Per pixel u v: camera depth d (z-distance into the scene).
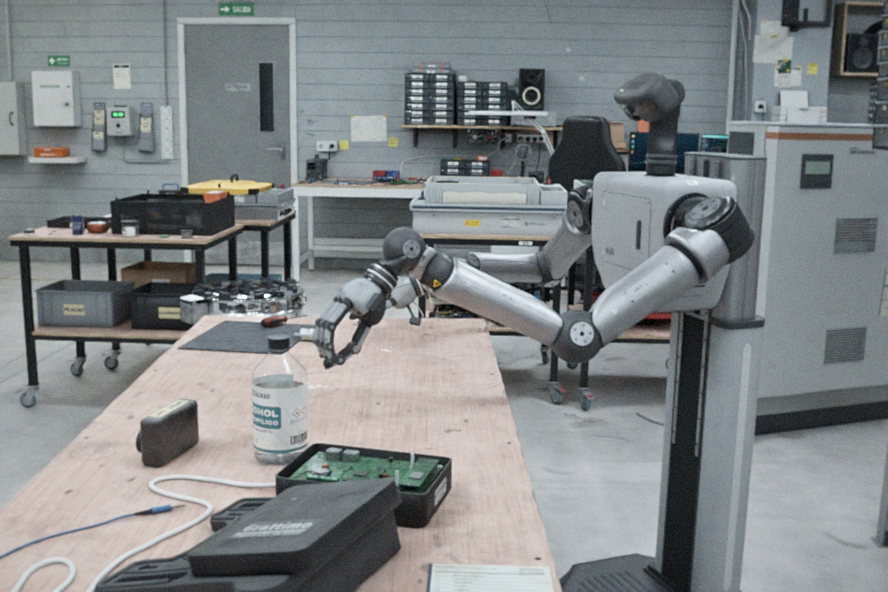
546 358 5.288
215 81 8.138
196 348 2.206
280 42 8.042
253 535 1.059
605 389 4.851
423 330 2.440
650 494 3.519
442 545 1.237
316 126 8.159
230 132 8.213
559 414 4.441
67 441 3.968
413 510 1.280
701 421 2.140
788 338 4.036
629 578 2.338
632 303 1.756
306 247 8.364
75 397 4.570
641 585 2.301
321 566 1.035
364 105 8.100
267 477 1.455
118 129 8.143
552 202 4.453
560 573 2.906
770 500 3.471
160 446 1.474
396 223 8.276
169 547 1.215
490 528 1.290
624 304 1.754
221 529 1.190
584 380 4.486
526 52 7.936
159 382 1.944
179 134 8.243
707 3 7.770
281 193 4.972
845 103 7.851
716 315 2.078
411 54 7.995
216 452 1.556
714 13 7.781
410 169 8.180
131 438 1.613
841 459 3.892
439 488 1.339
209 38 8.071
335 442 1.614
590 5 7.831
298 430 1.501
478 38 7.938
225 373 2.019
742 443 2.111
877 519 3.307
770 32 7.419
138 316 4.398
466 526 1.295
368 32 7.983
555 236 2.420
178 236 4.273
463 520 1.314
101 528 1.265
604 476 3.690
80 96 8.232
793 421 4.233
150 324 4.403
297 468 1.405
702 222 1.788
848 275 4.083
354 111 8.115
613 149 6.478
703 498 2.147
